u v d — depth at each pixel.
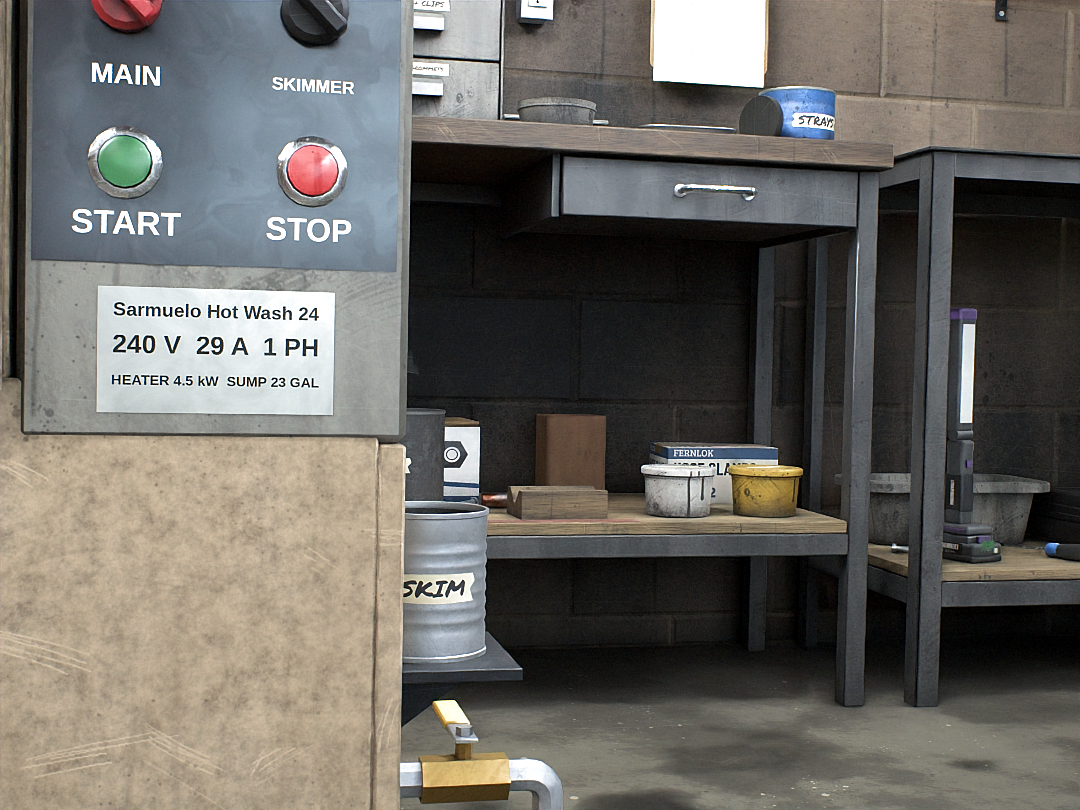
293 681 0.808
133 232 0.776
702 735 2.066
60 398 0.772
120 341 0.777
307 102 0.794
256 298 0.792
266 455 0.799
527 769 0.966
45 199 0.766
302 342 0.799
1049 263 2.849
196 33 0.779
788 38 2.707
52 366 0.770
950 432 2.417
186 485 0.790
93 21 0.767
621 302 2.655
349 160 0.801
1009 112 2.817
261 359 0.794
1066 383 2.868
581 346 2.642
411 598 1.117
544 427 2.468
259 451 0.798
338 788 0.816
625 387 2.664
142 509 0.786
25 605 0.774
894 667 2.557
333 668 0.813
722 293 2.699
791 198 2.192
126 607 0.786
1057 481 2.873
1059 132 2.843
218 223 0.786
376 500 0.815
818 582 2.766
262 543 0.801
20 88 0.765
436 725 2.090
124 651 0.787
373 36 0.801
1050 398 2.861
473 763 0.957
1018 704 2.295
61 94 0.765
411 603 1.119
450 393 2.591
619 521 2.168
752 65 2.629
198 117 0.781
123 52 0.771
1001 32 2.806
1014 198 2.788
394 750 0.822
